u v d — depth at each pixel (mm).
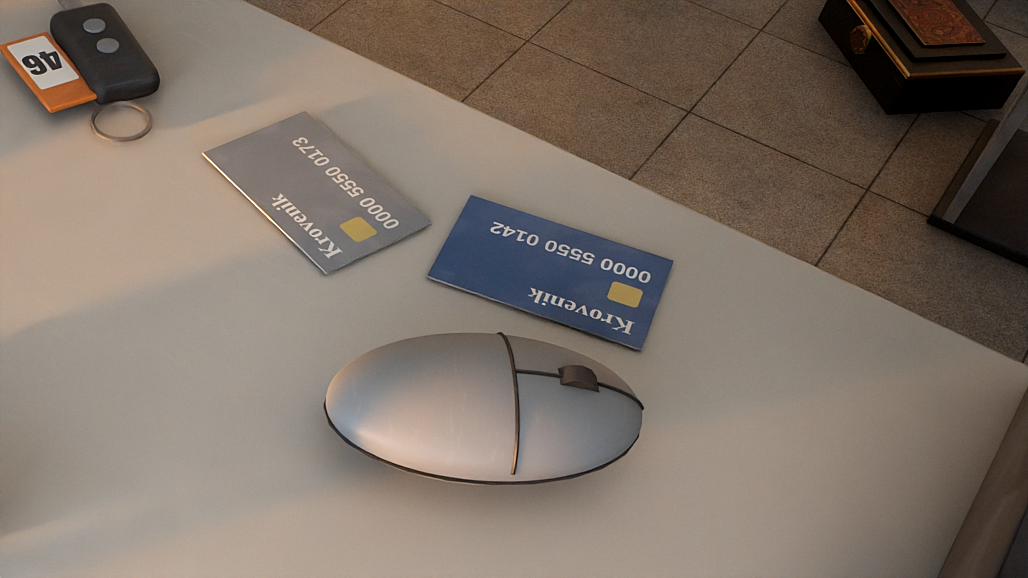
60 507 381
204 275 445
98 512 381
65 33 508
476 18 2203
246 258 451
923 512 397
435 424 368
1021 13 2303
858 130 2063
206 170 480
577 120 2041
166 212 464
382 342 430
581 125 2033
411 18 2193
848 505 397
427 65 2111
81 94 491
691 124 2050
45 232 454
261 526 380
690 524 389
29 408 404
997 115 2108
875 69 2109
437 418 368
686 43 2190
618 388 381
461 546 380
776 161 2002
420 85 519
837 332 444
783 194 1953
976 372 435
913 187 1980
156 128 494
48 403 406
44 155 480
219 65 521
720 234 472
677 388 424
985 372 436
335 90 514
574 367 376
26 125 491
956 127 2081
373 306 440
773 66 2161
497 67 2118
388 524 383
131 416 404
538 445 368
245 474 392
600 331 435
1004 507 346
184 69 518
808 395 425
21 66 500
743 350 436
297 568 372
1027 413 396
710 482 400
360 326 434
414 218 466
